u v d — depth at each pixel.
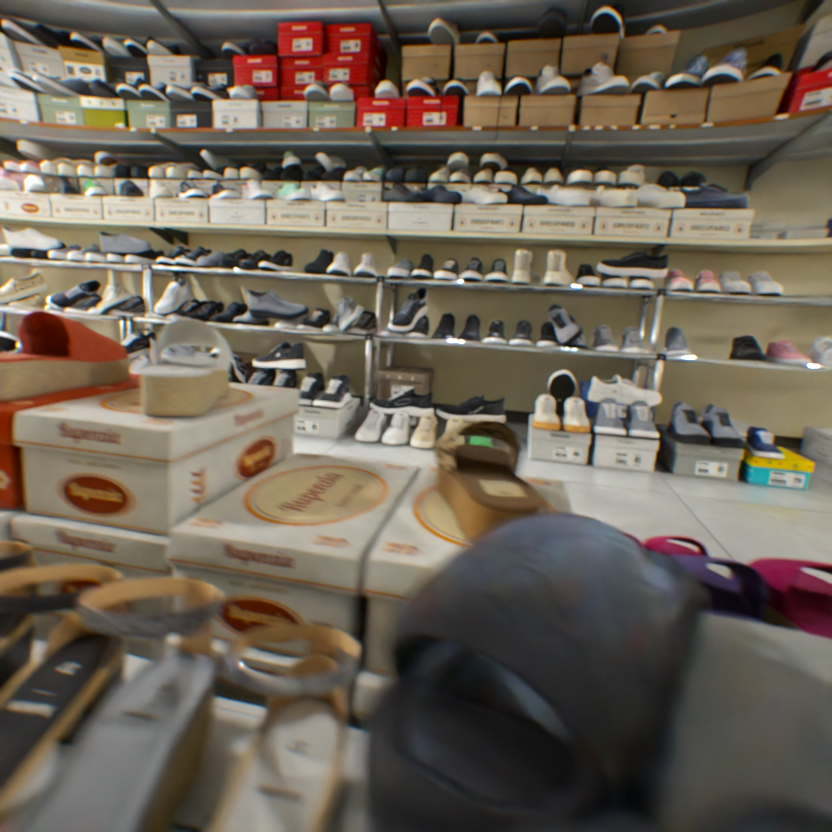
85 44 3.017
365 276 2.532
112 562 0.549
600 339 2.341
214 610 0.333
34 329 0.719
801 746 0.282
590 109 2.424
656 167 2.919
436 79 2.703
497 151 2.807
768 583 0.580
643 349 2.232
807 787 0.262
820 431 2.362
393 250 2.730
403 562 0.460
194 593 0.376
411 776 0.183
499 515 0.466
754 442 1.960
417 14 2.695
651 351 2.327
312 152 3.035
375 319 2.648
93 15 3.077
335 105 2.662
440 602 0.236
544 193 2.451
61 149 3.366
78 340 0.699
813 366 2.079
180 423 0.553
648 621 0.217
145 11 2.909
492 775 0.192
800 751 0.279
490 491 0.508
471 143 2.671
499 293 2.714
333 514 0.564
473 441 2.129
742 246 2.298
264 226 2.678
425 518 0.556
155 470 0.537
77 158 3.543
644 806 0.183
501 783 0.189
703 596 0.331
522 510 0.465
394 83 3.124
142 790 0.299
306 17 2.792
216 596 0.359
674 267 2.532
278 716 0.354
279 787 0.316
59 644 0.415
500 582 0.233
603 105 2.407
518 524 0.272
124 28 3.132
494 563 0.245
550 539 0.253
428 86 2.503
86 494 0.560
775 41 2.559
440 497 0.621
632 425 2.014
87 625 0.296
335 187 2.723
